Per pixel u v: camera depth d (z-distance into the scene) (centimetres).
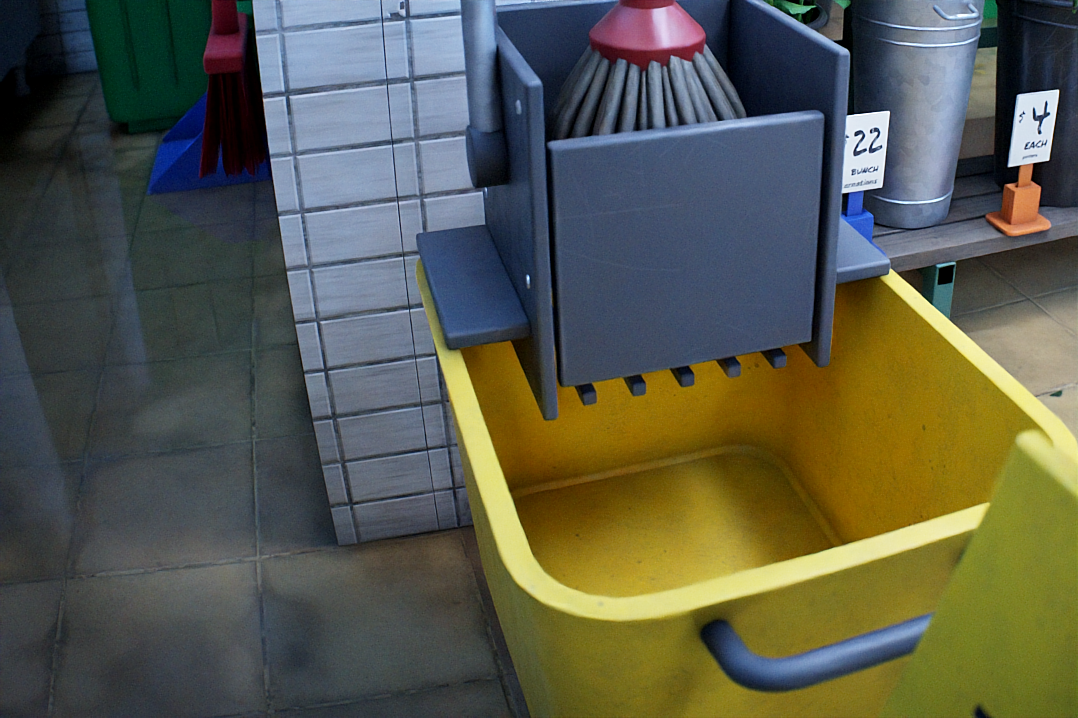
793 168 67.7
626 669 47.7
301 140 84.4
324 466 94.5
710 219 66.9
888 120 119.0
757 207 67.8
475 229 79.0
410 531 99.9
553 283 65.4
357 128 85.7
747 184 67.0
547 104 78.6
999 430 62.1
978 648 32.5
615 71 68.0
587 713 50.0
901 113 124.9
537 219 62.6
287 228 86.3
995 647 31.8
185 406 117.9
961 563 34.0
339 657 84.3
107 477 104.1
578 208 63.7
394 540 99.3
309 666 82.9
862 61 126.5
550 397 66.8
